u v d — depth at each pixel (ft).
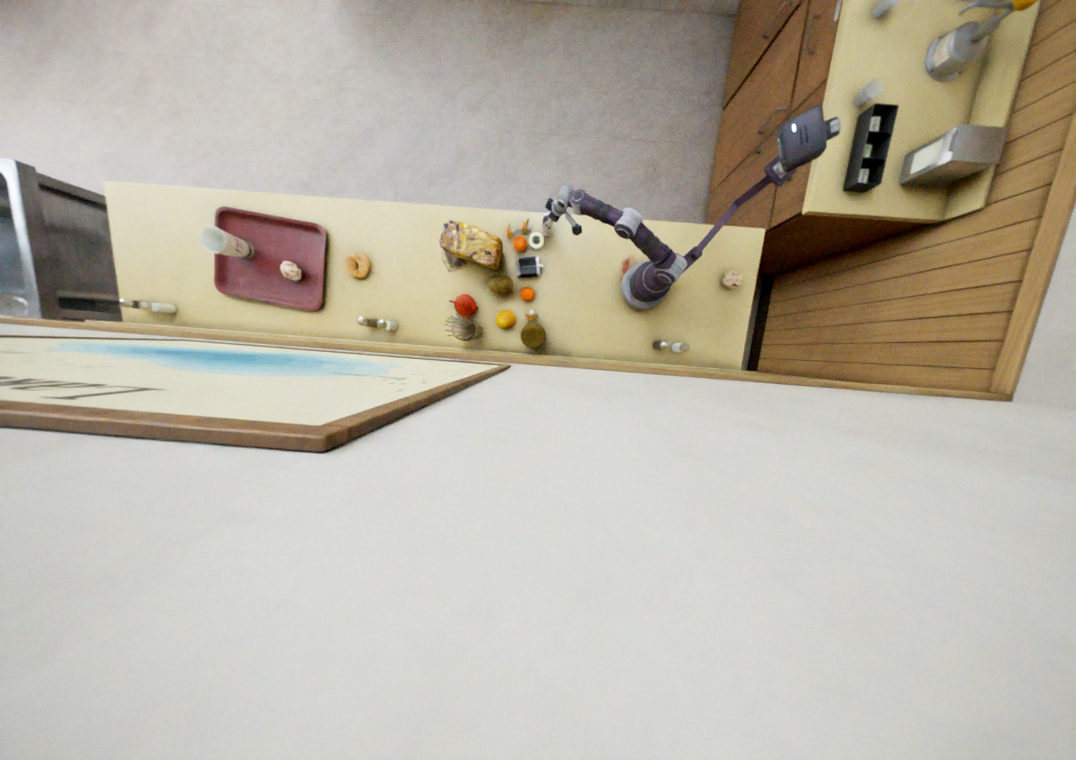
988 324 2.946
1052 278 2.599
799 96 3.655
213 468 0.349
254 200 3.397
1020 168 2.818
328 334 3.608
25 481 0.294
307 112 5.967
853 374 4.220
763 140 4.260
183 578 0.198
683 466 0.473
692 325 3.492
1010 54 2.902
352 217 3.400
